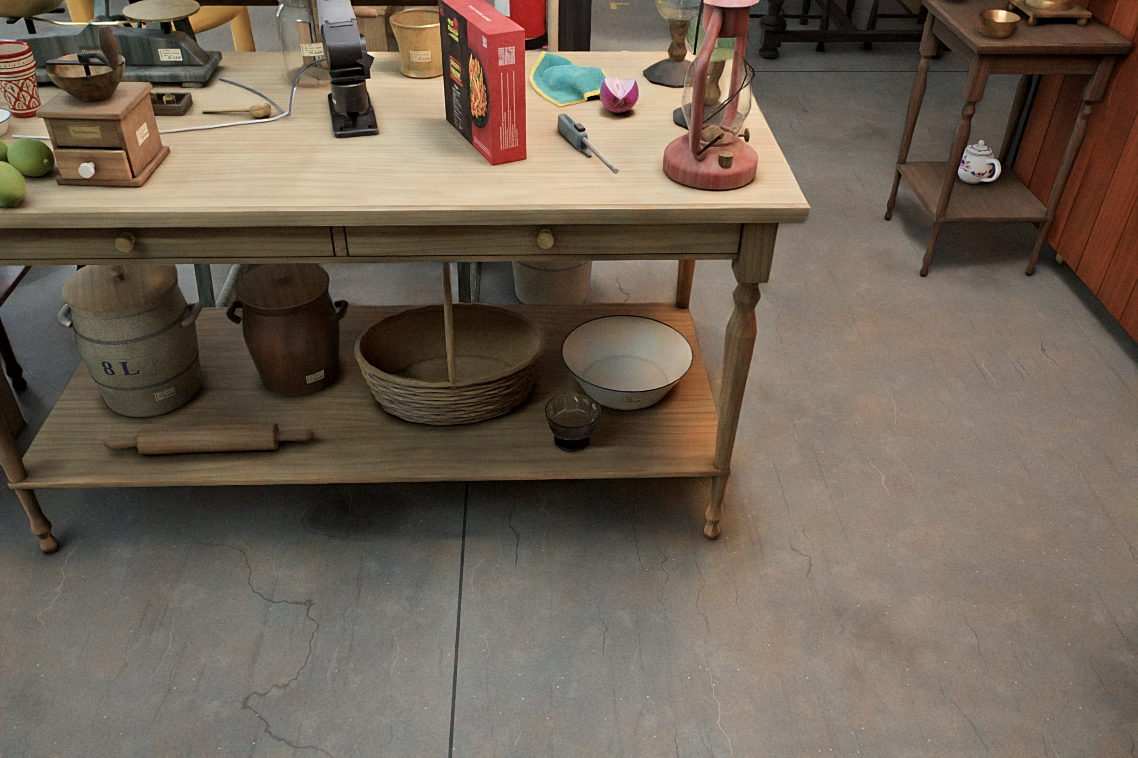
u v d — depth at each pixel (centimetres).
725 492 213.1
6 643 178.6
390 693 171.3
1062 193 271.6
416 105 178.6
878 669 176.8
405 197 149.2
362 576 192.6
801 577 194.0
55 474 185.7
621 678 174.5
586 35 276.0
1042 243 281.4
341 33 165.3
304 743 163.4
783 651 179.7
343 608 186.2
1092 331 265.4
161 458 189.7
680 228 156.1
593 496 211.5
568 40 276.6
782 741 165.0
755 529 204.3
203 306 251.2
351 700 170.1
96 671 174.1
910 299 277.1
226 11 358.1
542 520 205.5
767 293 278.5
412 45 184.9
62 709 167.9
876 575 194.7
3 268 237.7
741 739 165.2
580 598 188.9
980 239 305.7
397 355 210.5
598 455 192.3
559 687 172.8
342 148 163.1
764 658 178.4
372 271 285.0
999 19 249.3
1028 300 277.6
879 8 498.5
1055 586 193.1
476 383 189.7
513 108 154.3
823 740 165.2
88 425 197.3
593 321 215.4
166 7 180.8
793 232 307.6
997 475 218.7
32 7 173.4
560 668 176.0
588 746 163.7
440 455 191.6
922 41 280.6
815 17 436.1
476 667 175.9
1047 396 242.1
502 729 166.0
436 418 196.0
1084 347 259.3
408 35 183.3
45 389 238.5
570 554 198.0
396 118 173.6
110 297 185.0
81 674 173.5
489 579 192.4
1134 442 228.5
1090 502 212.2
